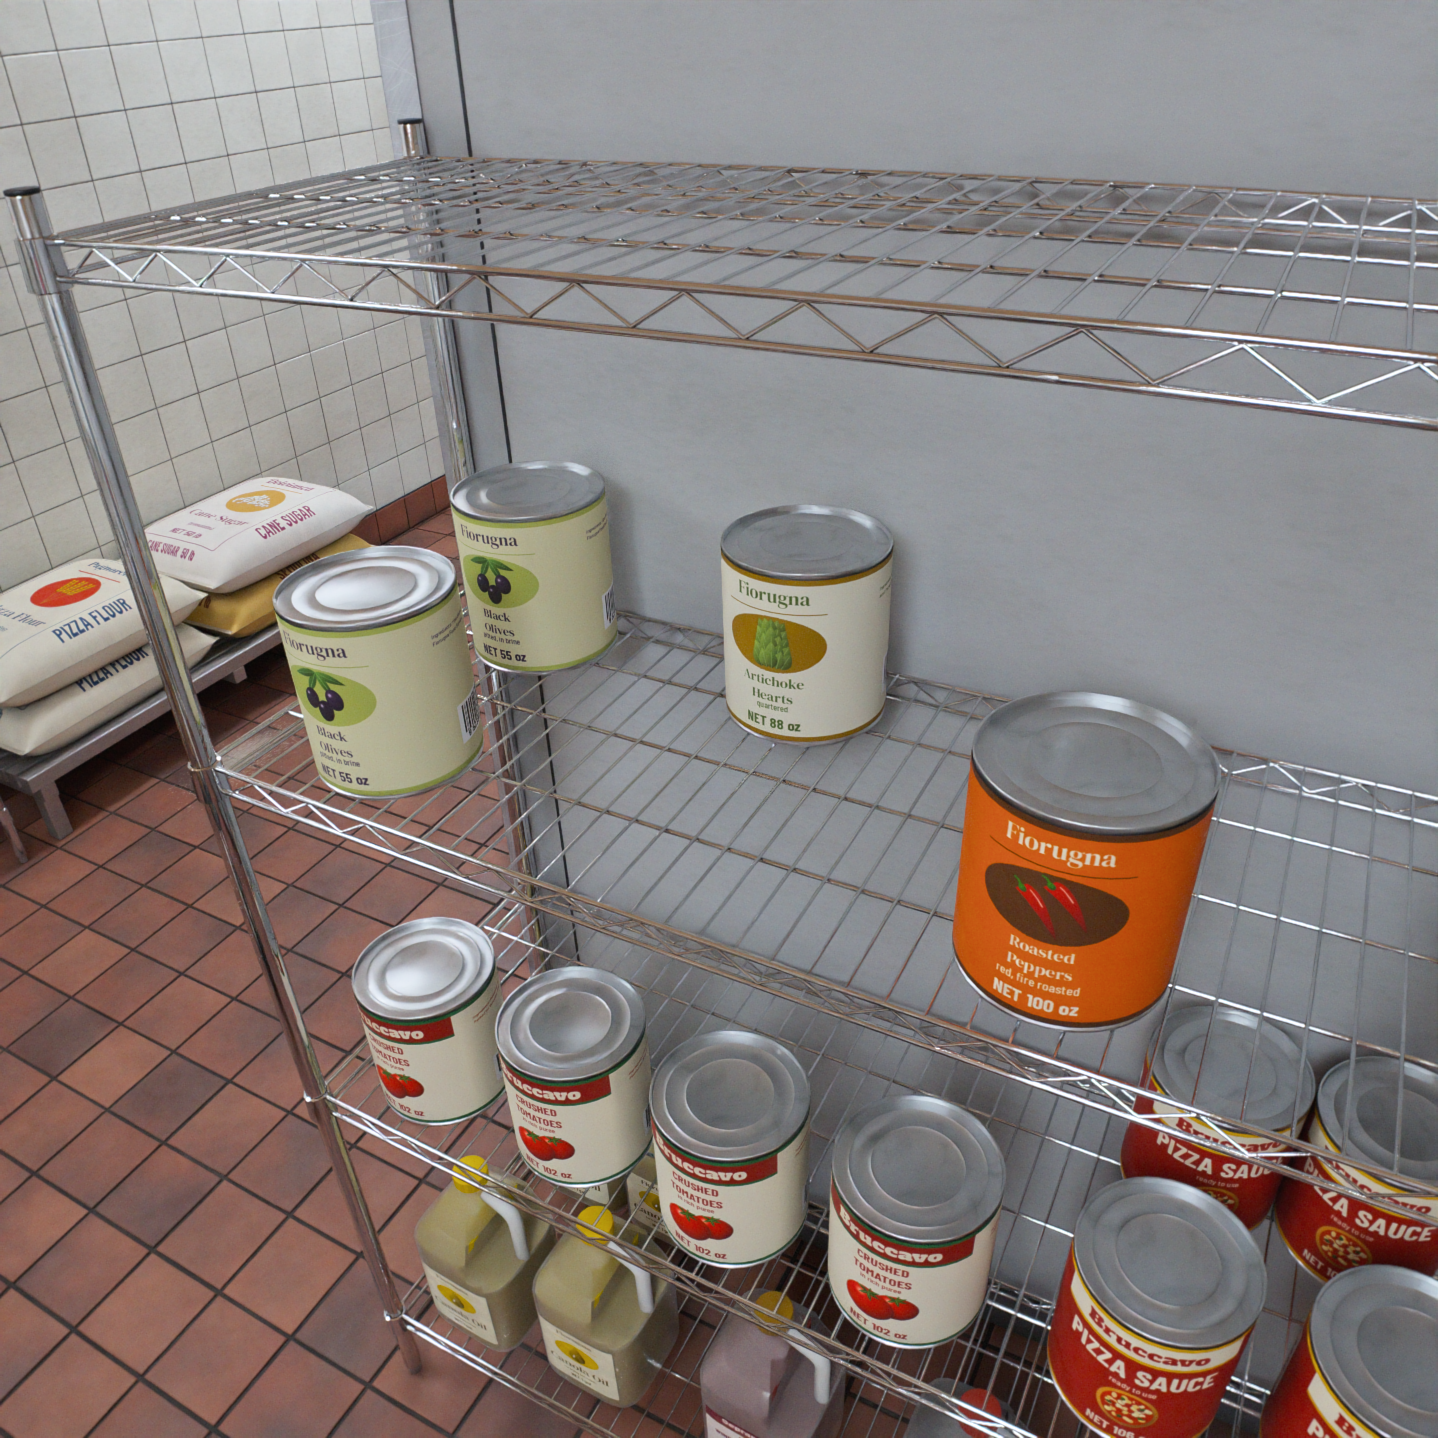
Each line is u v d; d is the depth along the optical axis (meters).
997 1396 1.635
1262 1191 1.112
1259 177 0.847
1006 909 0.753
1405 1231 1.022
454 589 1.000
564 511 1.123
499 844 2.749
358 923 2.531
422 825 2.823
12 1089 2.161
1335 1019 1.180
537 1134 1.196
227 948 2.475
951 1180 1.029
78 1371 1.699
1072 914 0.724
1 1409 1.650
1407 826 1.042
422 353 4.215
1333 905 1.117
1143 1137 1.153
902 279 0.596
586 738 1.506
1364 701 1.005
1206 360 0.505
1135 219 0.872
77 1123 2.091
